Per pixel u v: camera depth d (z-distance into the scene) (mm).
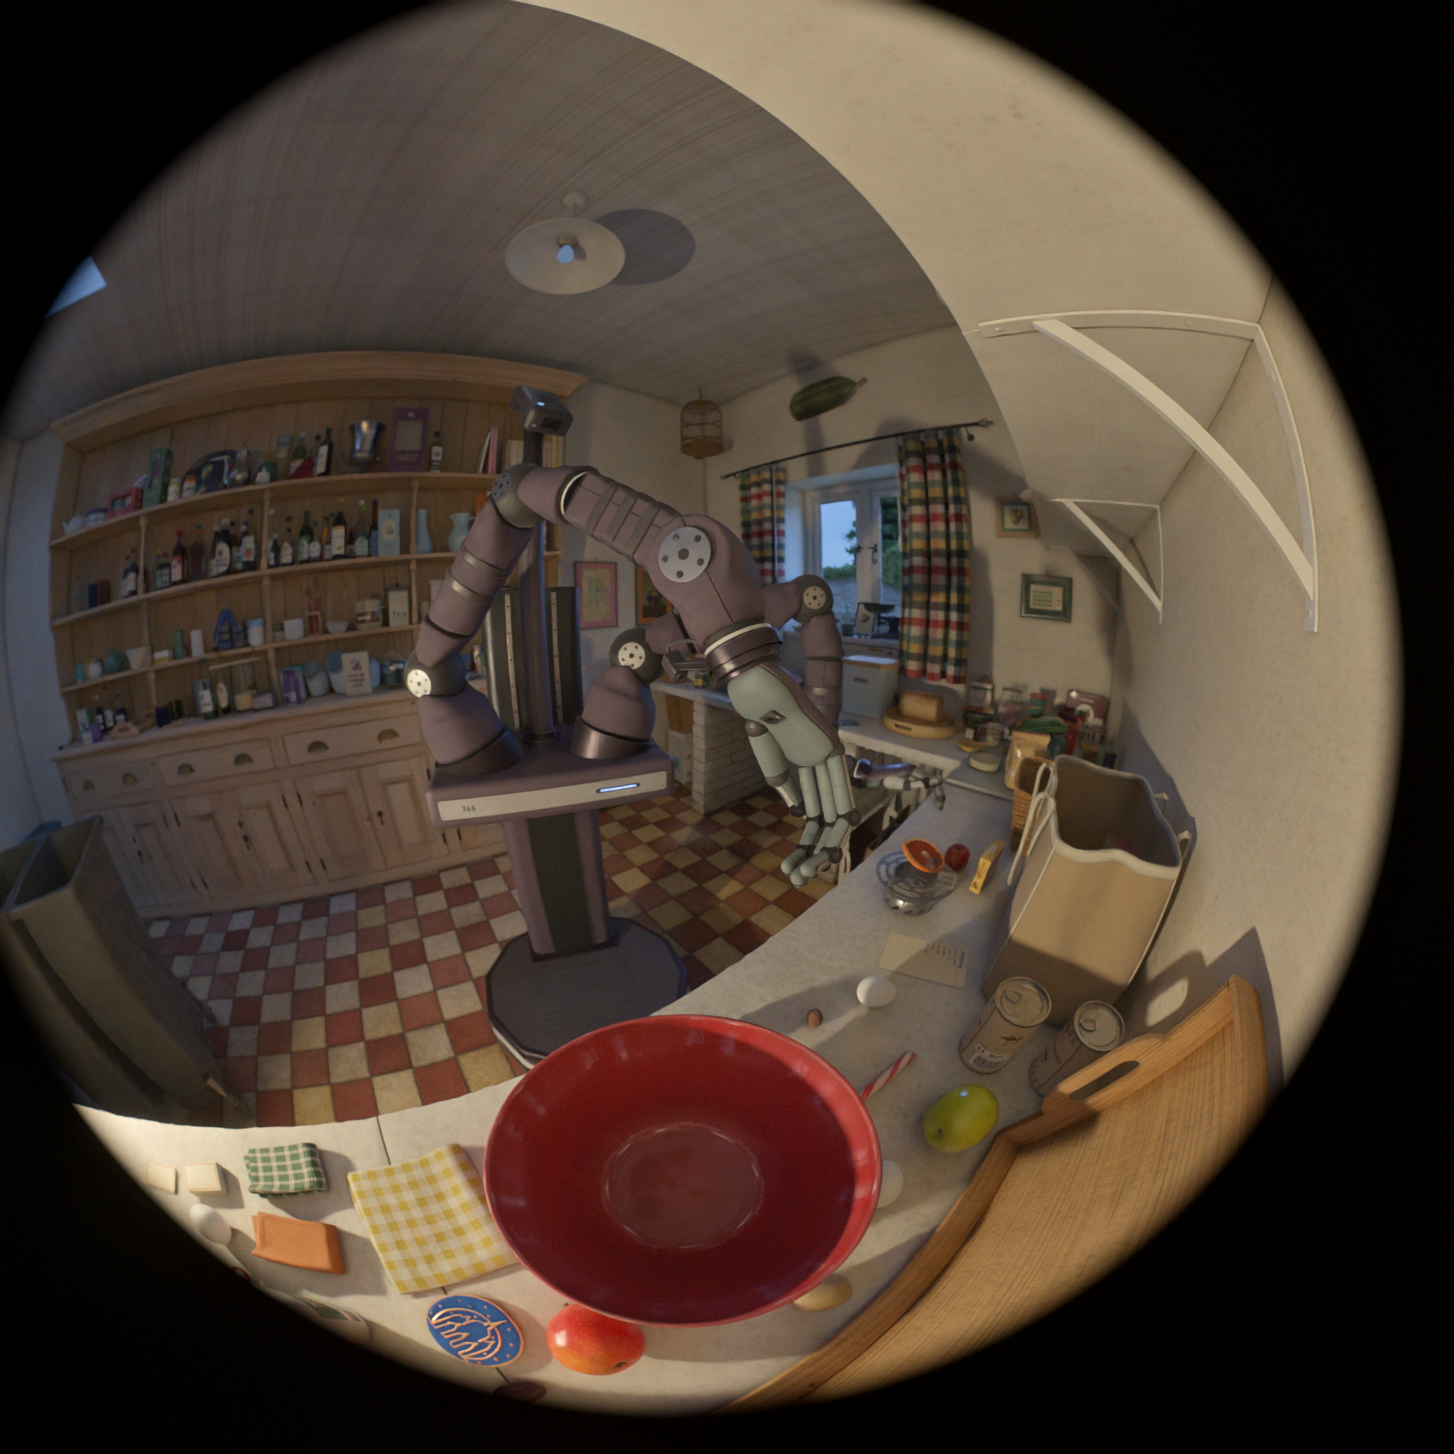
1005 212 77
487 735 662
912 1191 132
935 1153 166
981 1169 118
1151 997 145
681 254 1039
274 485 1080
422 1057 759
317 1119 388
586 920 1064
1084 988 232
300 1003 764
